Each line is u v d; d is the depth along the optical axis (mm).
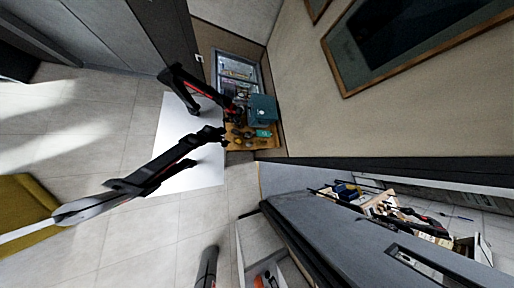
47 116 992
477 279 529
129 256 949
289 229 942
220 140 543
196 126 719
